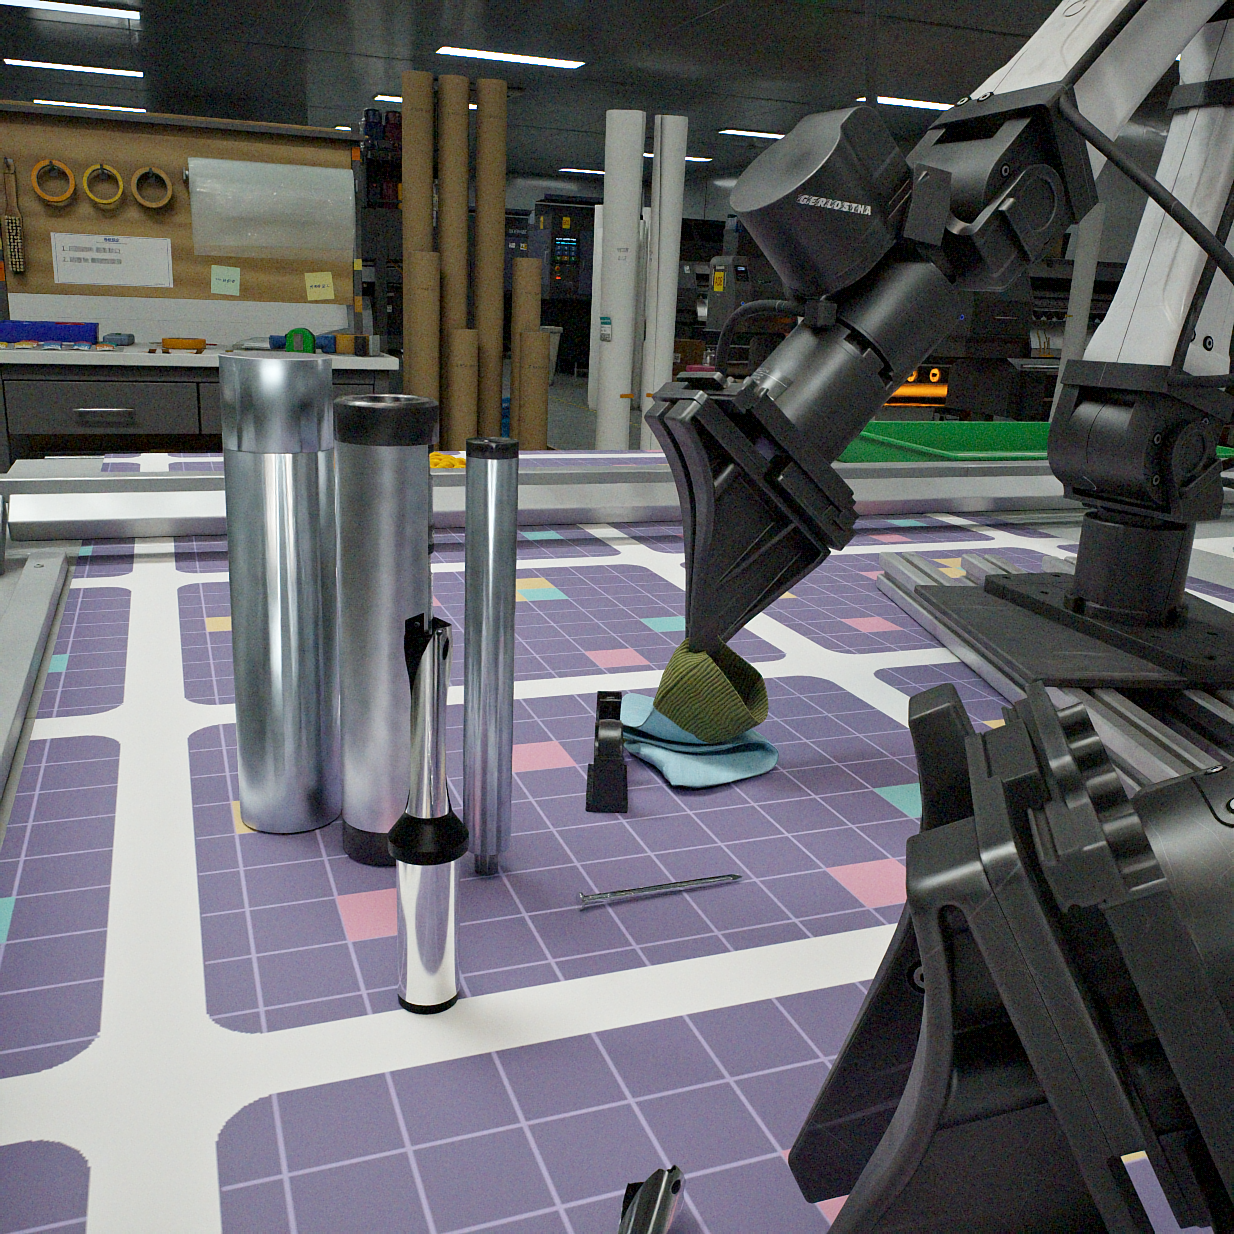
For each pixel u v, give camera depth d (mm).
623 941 419
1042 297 7407
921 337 546
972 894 167
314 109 13059
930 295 541
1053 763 189
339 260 3239
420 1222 290
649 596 889
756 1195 304
